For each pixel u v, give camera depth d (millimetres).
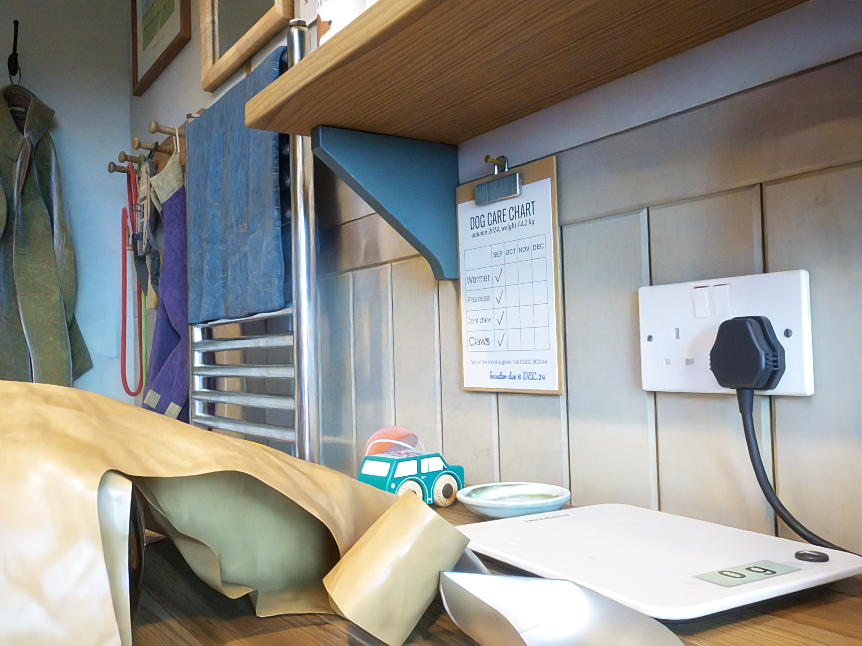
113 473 340
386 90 694
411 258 971
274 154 1040
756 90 574
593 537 524
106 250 2112
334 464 1139
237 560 482
